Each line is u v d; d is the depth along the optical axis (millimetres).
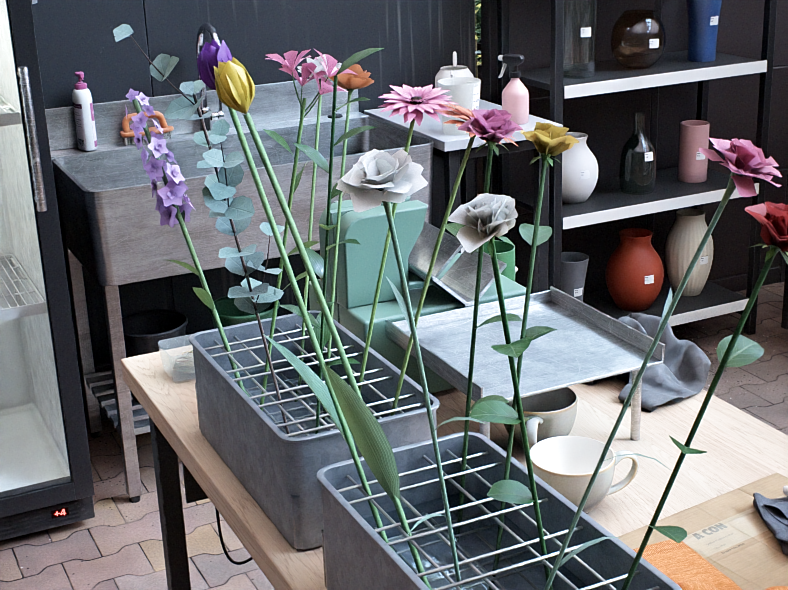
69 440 3219
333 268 1714
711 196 4223
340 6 3899
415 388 1573
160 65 1291
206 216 3309
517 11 4134
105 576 3130
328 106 3962
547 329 1322
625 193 4248
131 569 3157
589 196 4228
